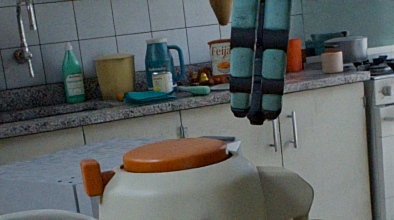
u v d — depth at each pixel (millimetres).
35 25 2751
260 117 801
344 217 3126
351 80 2977
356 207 3141
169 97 2745
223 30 3355
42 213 1277
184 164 558
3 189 1737
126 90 3036
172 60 3043
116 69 2998
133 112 2640
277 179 606
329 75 3030
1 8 2962
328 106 2999
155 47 3007
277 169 618
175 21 3258
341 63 3090
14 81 3032
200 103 2736
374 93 3050
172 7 3242
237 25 733
